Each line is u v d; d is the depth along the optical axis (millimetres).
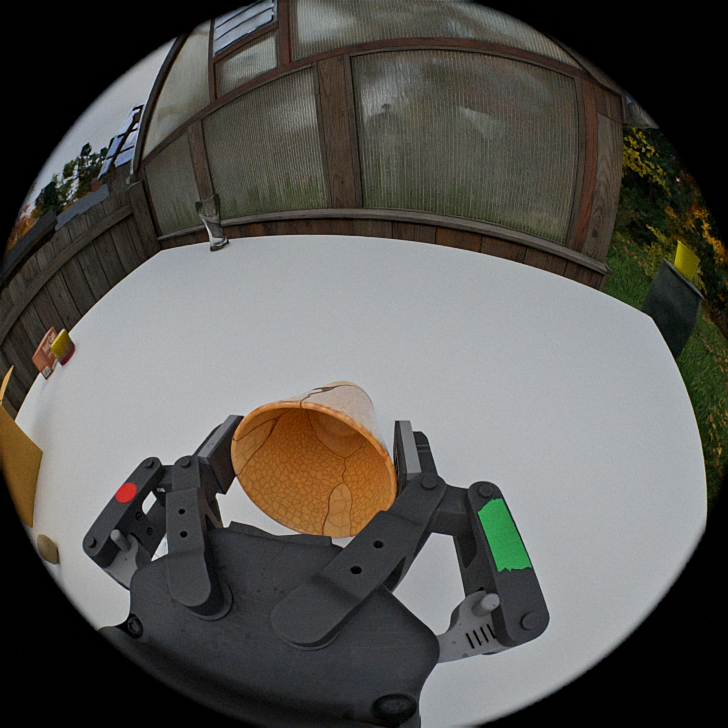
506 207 550
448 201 615
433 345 310
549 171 409
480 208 589
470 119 404
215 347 339
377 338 325
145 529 56
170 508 53
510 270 450
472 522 64
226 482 97
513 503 174
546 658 52
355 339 326
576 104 198
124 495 55
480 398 252
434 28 175
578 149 306
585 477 171
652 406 199
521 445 210
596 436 198
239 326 368
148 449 222
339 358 305
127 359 345
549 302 370
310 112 518
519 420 229
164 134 624
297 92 460
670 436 157
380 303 378
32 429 206
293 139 608
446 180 571
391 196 672
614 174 281
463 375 275
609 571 92
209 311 412
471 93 338
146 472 70
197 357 327
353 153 593
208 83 399
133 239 1089
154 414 258
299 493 129
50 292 566
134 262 1170
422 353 302
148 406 268
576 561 118
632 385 231
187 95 442
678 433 152
